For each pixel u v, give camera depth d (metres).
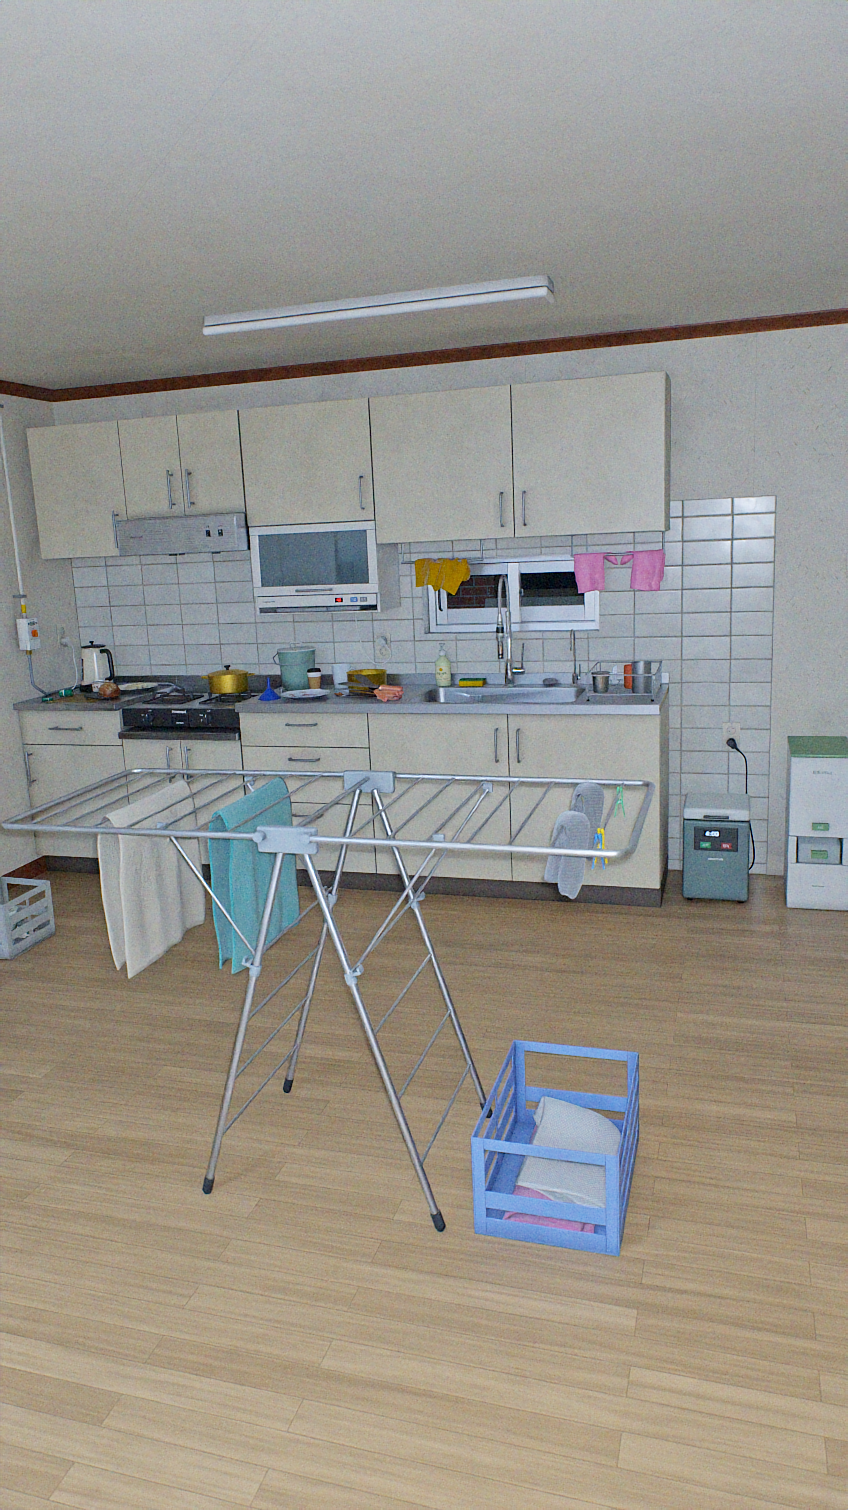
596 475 4.128
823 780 4.033
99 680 5.120
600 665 4.509
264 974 3.789
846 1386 1.882
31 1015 3.548
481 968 3.749
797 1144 2.611
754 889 4.407
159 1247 2.345
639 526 4.121
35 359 4.234
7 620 4.839
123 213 2.434
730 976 3.584
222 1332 2.083
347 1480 1.744
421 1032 3.292
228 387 4.840
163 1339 2.073
